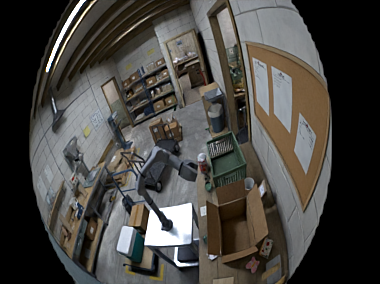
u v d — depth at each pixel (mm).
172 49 8701
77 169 2405
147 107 5832
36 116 1082
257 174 1056
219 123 2605
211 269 694
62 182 1803
